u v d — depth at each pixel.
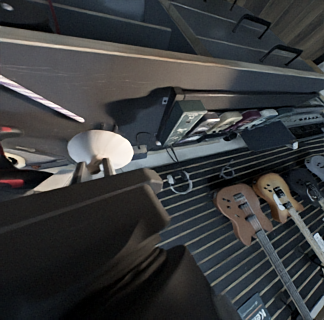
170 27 0.306
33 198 0.058
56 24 0.150
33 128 0.219
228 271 0.584
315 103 0.729
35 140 0.263
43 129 0.230
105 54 0.124
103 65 0.135
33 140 0.261
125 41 0.304
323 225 0.844
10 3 0.120
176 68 0.163
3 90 0.136
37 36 0.106
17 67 0.117
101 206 0.059
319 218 0.860
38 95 0.153
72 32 0.263
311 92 0.374
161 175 0.677
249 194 0.643
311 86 0.329
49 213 0.052
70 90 0.157
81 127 0.255
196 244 0.583
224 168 0.746
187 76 0.182
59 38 0.112
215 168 0.796
